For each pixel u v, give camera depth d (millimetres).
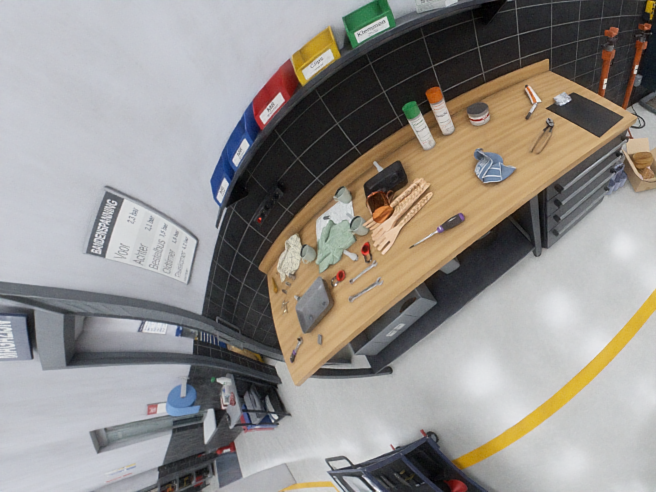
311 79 349
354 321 566
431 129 1027
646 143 1907
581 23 1188
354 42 392
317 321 526
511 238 1459
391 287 638
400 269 671
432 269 683
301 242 705
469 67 968
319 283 603
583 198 1250
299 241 693
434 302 1201
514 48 1052
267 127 287
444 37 768
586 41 1341
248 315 411
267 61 202
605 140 968
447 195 820
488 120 1032
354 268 663
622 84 2082
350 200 806
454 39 806
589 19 1196
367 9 438
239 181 307
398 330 1068
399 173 880
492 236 1369
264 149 407
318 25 326
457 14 720
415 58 751
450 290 1282
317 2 234
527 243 1441
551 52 1235
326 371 609
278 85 326
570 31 1191
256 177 412
